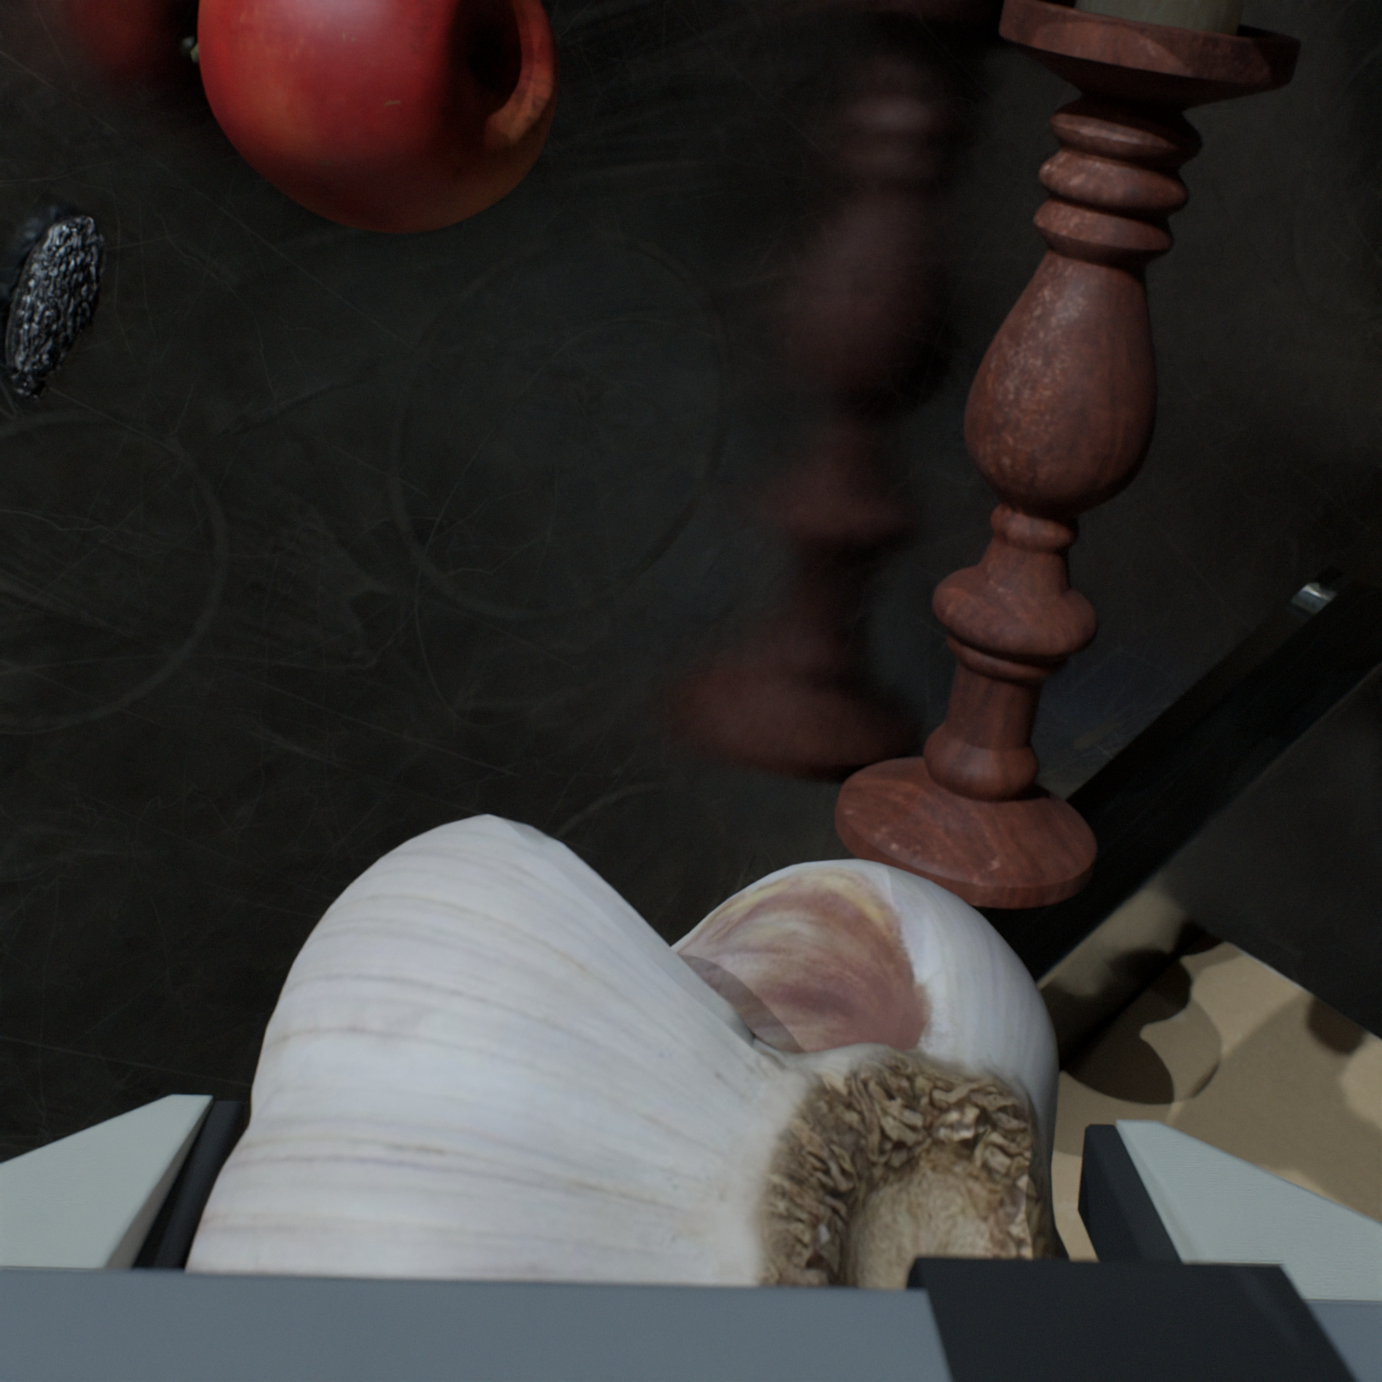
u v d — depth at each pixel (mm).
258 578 432
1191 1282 62
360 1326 59
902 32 472
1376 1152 713
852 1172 99
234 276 398
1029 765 542
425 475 446
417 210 356
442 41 333
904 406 528
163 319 393
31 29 354
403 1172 92
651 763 530
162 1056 474
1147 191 468
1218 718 762
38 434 388
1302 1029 757
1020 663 521
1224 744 752
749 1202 95
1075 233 475
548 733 503
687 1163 96
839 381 509
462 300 432
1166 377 588
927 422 535
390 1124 94
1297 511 659
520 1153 93
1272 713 755
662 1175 95
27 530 395
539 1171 93
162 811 444
